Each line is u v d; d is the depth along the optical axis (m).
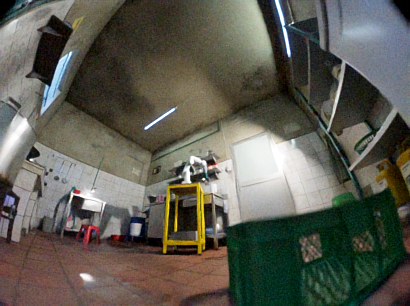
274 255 0.197
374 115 0.618
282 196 1.853
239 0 1.194
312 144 1.869
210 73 2.261
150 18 1.362
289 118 2.276
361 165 0.632
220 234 1.684
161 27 1.508
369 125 0.693
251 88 2.547
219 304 0.304
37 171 0.660
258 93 2.650
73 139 2.359
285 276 0.176
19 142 0.363
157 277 0.553
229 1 1.217
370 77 0.214
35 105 1.011
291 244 0.203
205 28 1.576
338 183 1.455
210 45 1.816
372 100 0.550
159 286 0.441
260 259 0.196
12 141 0.317
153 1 1.150
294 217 0.229
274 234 0.215
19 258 0.231
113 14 1.167
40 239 0.757
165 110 2.974
